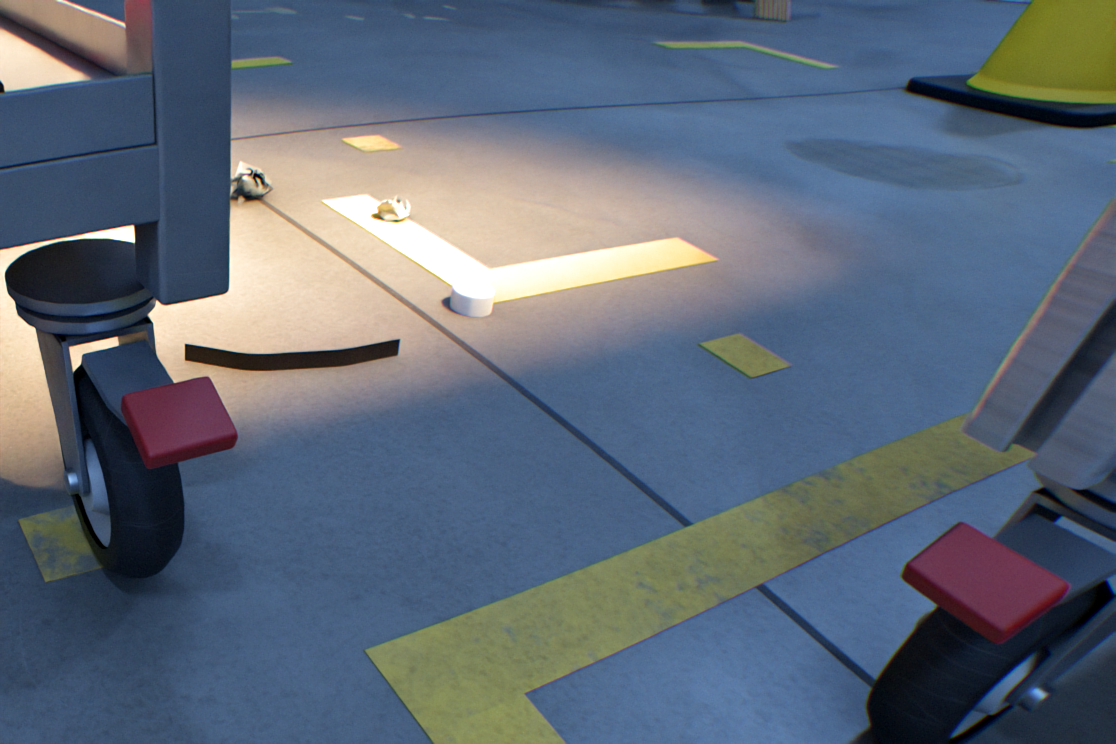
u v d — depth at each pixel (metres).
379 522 0.456
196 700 0.374
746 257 0.710
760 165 0.922
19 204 0.310
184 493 0.483
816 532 0.427
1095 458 0.234
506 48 1.405
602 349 0.585
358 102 1.097
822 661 0.360
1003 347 0.576
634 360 0.573
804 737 0.329
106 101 0.299
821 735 0.329
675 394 0.538
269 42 1.419
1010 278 0.674
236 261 0.712
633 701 0.355
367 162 0.902
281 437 0.519
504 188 0.838
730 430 0.505
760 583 0.401
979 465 0.463
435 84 1.180
